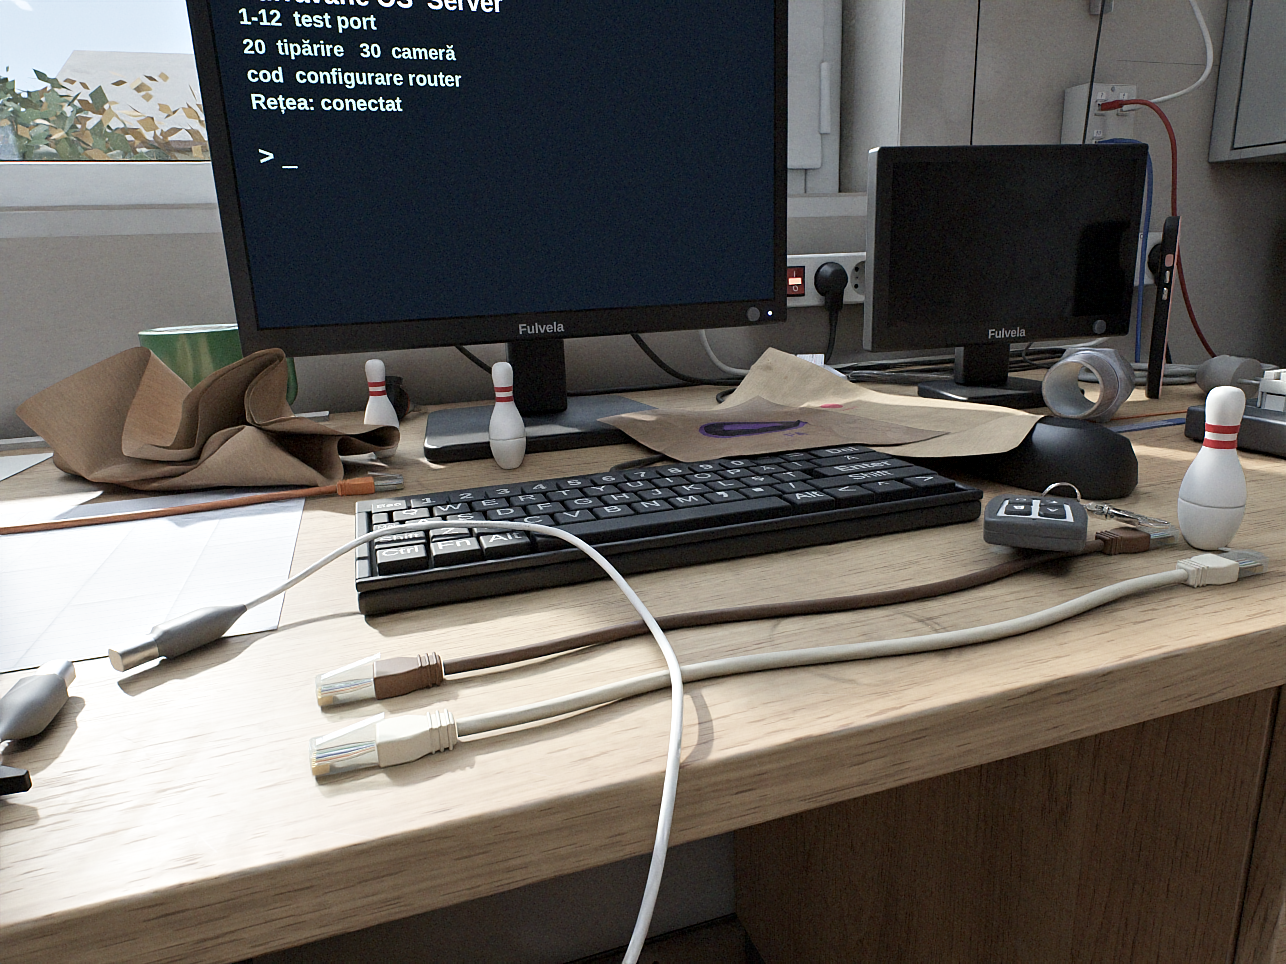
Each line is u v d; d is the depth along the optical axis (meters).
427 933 1.003
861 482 0.422
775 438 0.557
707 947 1.102
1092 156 0.705
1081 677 0.268
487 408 0.740
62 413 0.530
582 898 1.063
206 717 0.263
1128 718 0.280
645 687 0.264
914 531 0.409
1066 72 1.011
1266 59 1.026
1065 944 0.525
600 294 0.670
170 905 0.190
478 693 0.271
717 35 0.653
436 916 1.002
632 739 0.241
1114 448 0.442
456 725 0.245
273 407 0.578
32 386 0.746
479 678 0.280
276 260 0.591
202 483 0.525
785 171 0.697
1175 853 0.440
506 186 0.628
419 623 0.326
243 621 0.333
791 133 1.025
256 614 0.339
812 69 1.015
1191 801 0.427
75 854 0.202
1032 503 0.368
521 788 0.221
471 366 0.866
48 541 0.447
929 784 0.644
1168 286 0.688
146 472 0.529
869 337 0.707
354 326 0.618
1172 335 1.162
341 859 0.201
